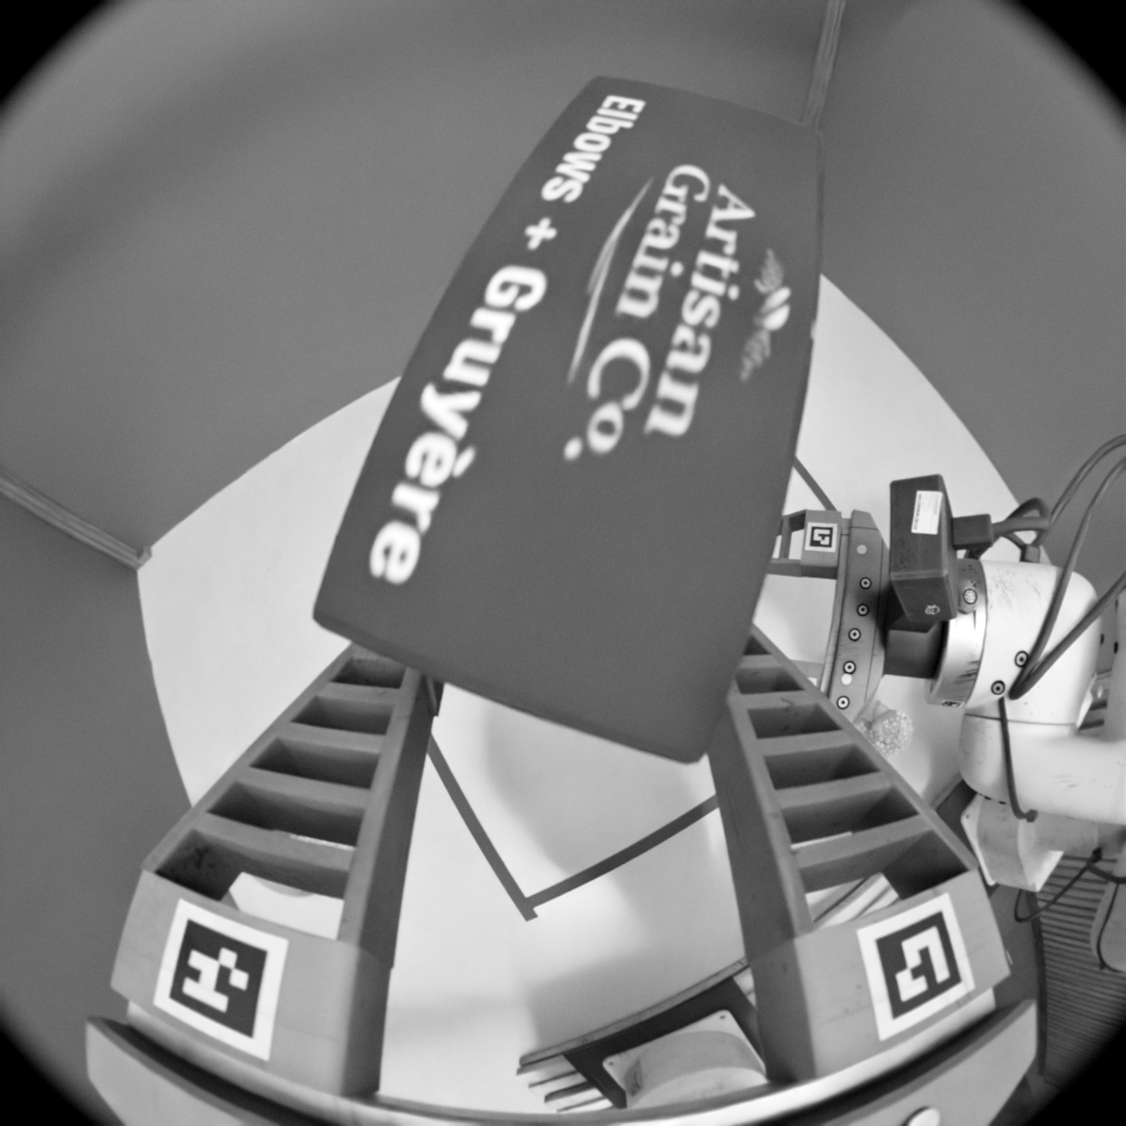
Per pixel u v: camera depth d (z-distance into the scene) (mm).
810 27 248
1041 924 714
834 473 508
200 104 156
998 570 167
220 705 453
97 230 182
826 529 252
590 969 355
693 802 408
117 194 171
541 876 391
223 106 173
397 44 203
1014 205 244
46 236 141
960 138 242
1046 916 702
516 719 442
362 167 308
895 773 63
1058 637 133
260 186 266
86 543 410
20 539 281
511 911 380
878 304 563
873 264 521
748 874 60
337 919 375
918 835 53
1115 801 74
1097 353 247
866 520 236
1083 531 132
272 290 370
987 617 159
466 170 366
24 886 119
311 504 527
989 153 221
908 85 238
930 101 233
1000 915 857
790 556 479
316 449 553
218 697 456
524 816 412
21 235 115
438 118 296
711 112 52
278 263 348
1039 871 229
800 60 308
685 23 250
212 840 51
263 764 64
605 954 360
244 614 487
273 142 234
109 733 337
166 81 113
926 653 186
